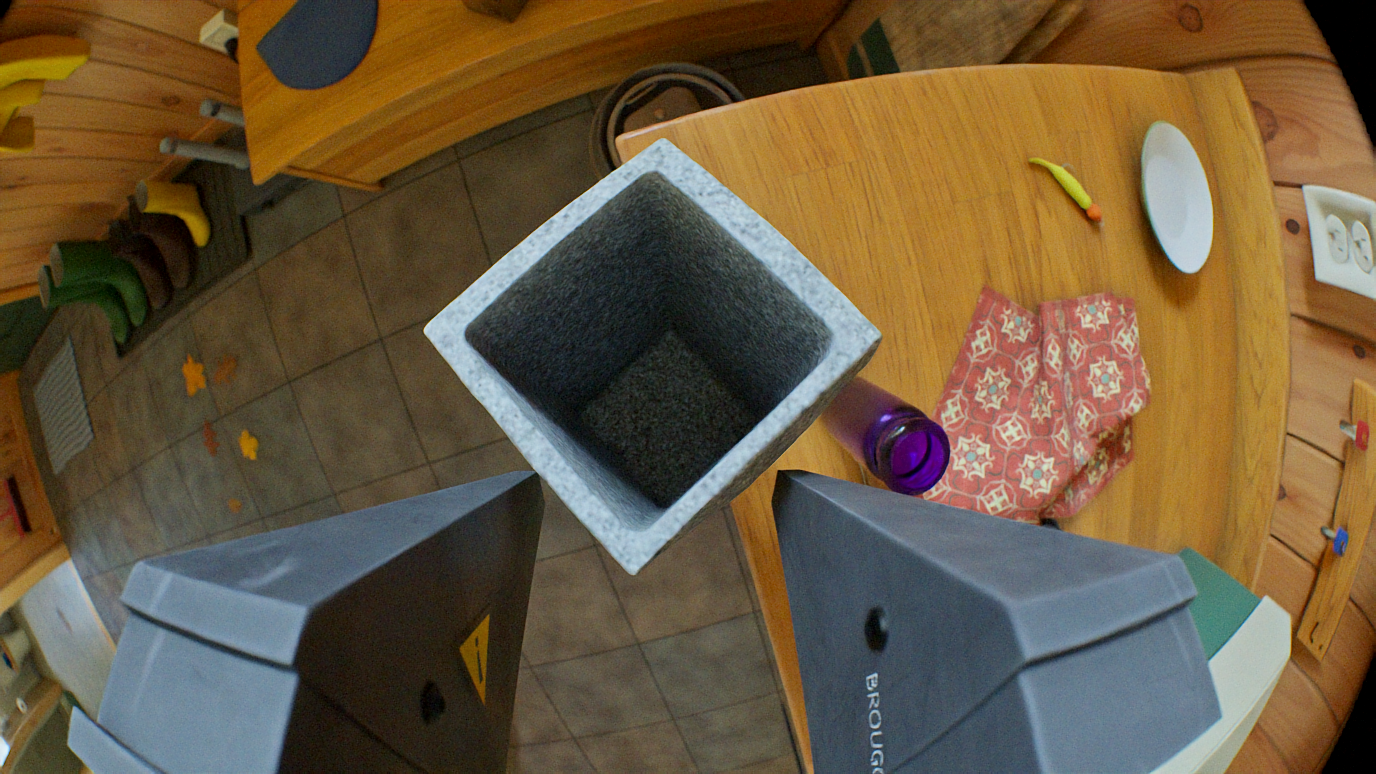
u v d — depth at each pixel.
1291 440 0.220
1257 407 0.260
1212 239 0.257
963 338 0.276
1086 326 0.266
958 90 0.243
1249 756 0.182
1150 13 0.231
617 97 0.868
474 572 0.076
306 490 1.248
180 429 1.205
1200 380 0.284
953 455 0.282
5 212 0.421
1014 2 0.342
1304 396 0.195
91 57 0.366
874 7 0.733
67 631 1.481
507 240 1.122
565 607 1.324
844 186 0.257
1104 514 0.306
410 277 1.134
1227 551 0.312
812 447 0.288
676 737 1.441
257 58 0.591
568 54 0.767
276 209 1.081
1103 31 0.312
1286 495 0.226
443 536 0.065
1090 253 0.264
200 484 1.245
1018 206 0.258
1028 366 0.278
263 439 1.215
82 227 0.845
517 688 1.390
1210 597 0.250
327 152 0.745
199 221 1.030
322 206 1.087
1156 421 0.291
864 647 0.064
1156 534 0.314
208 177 1.040
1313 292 0.160
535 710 1.411
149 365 1.157
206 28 0.577
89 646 1.483
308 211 1.087
